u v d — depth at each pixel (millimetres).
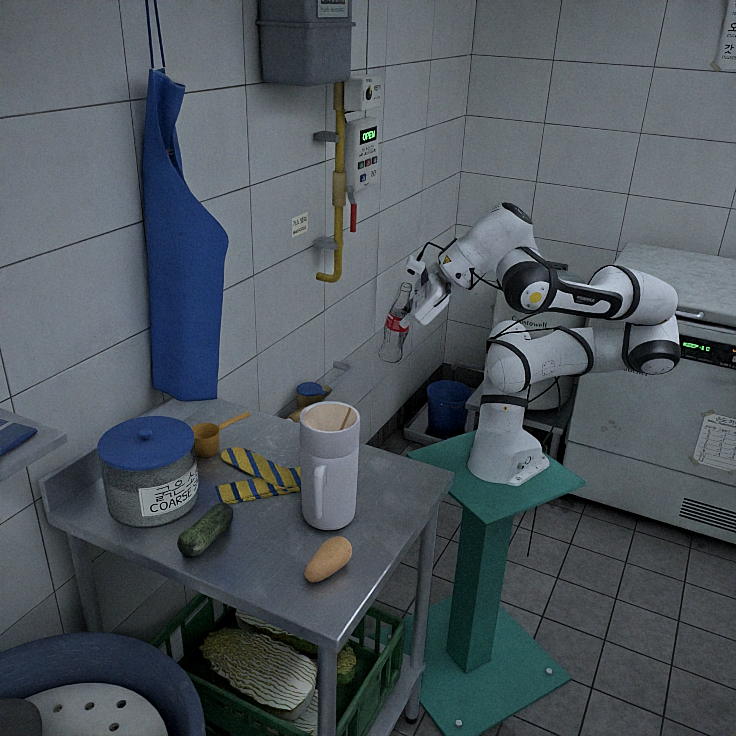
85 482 1553
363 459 1692
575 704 2096
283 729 1546
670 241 3058
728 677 2199
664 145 2922
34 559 1534
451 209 3369
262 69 1803
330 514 1430
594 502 2952
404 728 2009
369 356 2906
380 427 3209
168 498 1434
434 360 3681
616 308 1427
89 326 1517
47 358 1437
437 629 2312
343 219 2426
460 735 1981
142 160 1514
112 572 1777
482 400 1788
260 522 1478
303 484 1431
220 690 1613
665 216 3028
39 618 1589
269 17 1736
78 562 1544
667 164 2945
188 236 1539
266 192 1984
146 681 1371
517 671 2177
